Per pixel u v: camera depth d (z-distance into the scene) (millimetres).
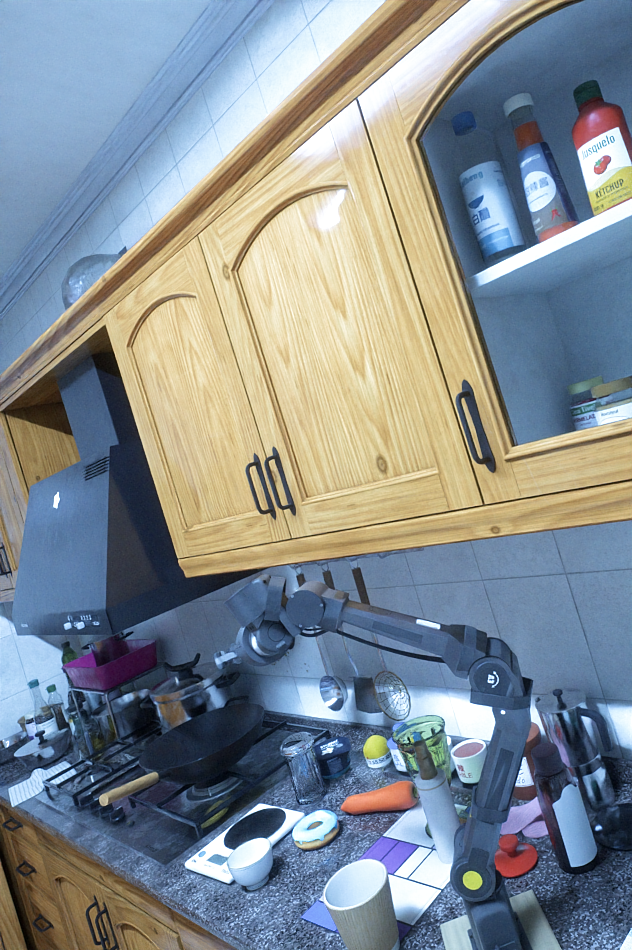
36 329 2688
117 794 1416
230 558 1414
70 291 1968
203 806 1634
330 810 1453
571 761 1183
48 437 2298
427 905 1075
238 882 1245
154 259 1367
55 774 2069
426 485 996
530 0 743
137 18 1468
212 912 1225
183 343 1372
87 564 1617
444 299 905
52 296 2524
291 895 1205
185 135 1767
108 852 1566
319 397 1124
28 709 2885
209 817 1513
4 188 1991
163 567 1614
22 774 2289
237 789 1669
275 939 1104
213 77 1643
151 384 1495
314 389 1128
